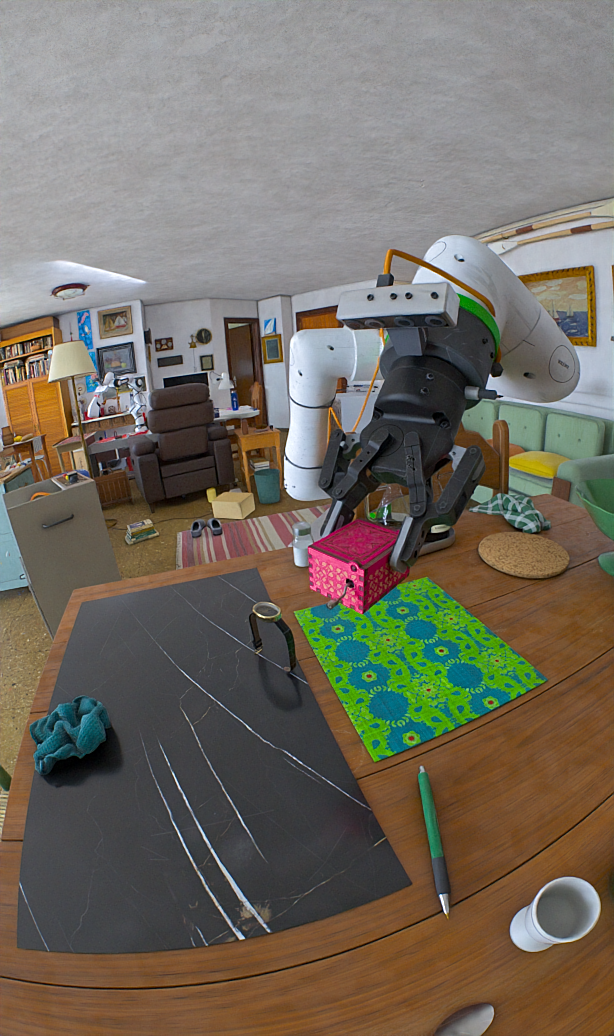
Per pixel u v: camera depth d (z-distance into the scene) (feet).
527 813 0.859
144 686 1.441
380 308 0.836
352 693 1.396
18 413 14.057
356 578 0.870
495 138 4.276
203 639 1.735
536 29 1.455
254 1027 0.368
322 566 0.934
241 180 6.123
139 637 1.747
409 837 0.858
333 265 14.069
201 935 0.588
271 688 1.442
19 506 4.277
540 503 3.110
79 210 5.651
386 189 6.973
